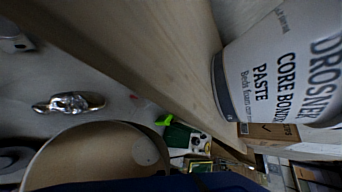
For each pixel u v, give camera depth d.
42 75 0.219
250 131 0.197
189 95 0.054
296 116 0.064
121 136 0.174
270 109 0.068
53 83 0.230
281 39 0.051
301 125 0.399
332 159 0.970
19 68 0.197
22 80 0.198
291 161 2.934
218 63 0.084
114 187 0.061
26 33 0.207
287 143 0.166
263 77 0.059
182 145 0.585
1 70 0.182
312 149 0.741
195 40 0.069
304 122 0.070
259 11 0.122
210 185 0.069
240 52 0.068
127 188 0.060
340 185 2.268
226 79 0.077
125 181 0.070
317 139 0.516
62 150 0.109
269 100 0.064
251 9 0.121
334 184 2.325
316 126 0.072
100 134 0.139
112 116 0.322
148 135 0.104
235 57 0.071
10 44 0.175
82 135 0.118
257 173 1.124
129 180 0.072
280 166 3.026
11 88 0.188
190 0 0.069
